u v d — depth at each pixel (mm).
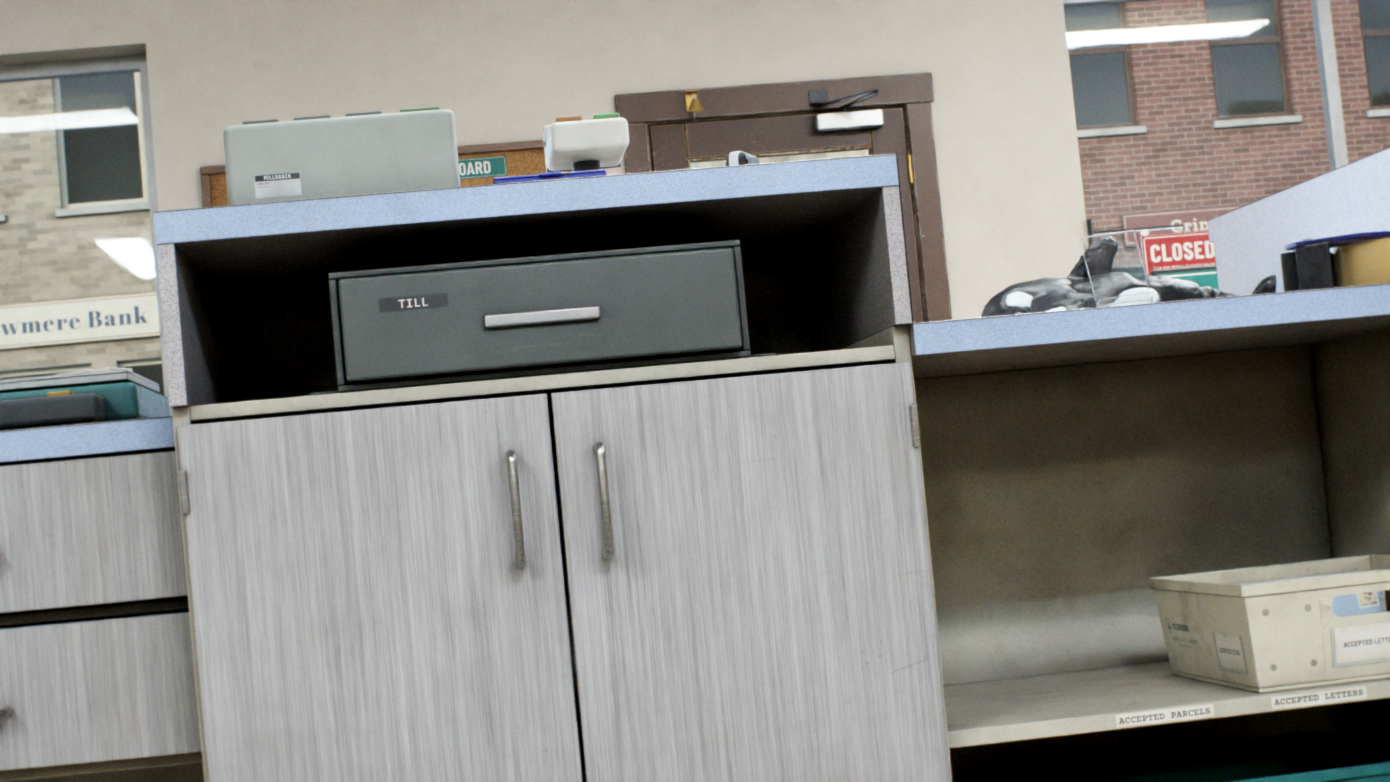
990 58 8079
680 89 7949
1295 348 2994
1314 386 2995
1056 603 2940
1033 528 2942
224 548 2280
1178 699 2472
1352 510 2903
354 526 2295
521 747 2302
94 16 7738
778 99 7963
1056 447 2951
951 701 2695
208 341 2549
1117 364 2966
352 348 2310
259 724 2274
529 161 7865
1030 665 2932
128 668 2428
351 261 2595
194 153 7751
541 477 2319
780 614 2339
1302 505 2984
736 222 2570
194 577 2275
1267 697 2422
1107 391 2963
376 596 2294
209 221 2294
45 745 2414
